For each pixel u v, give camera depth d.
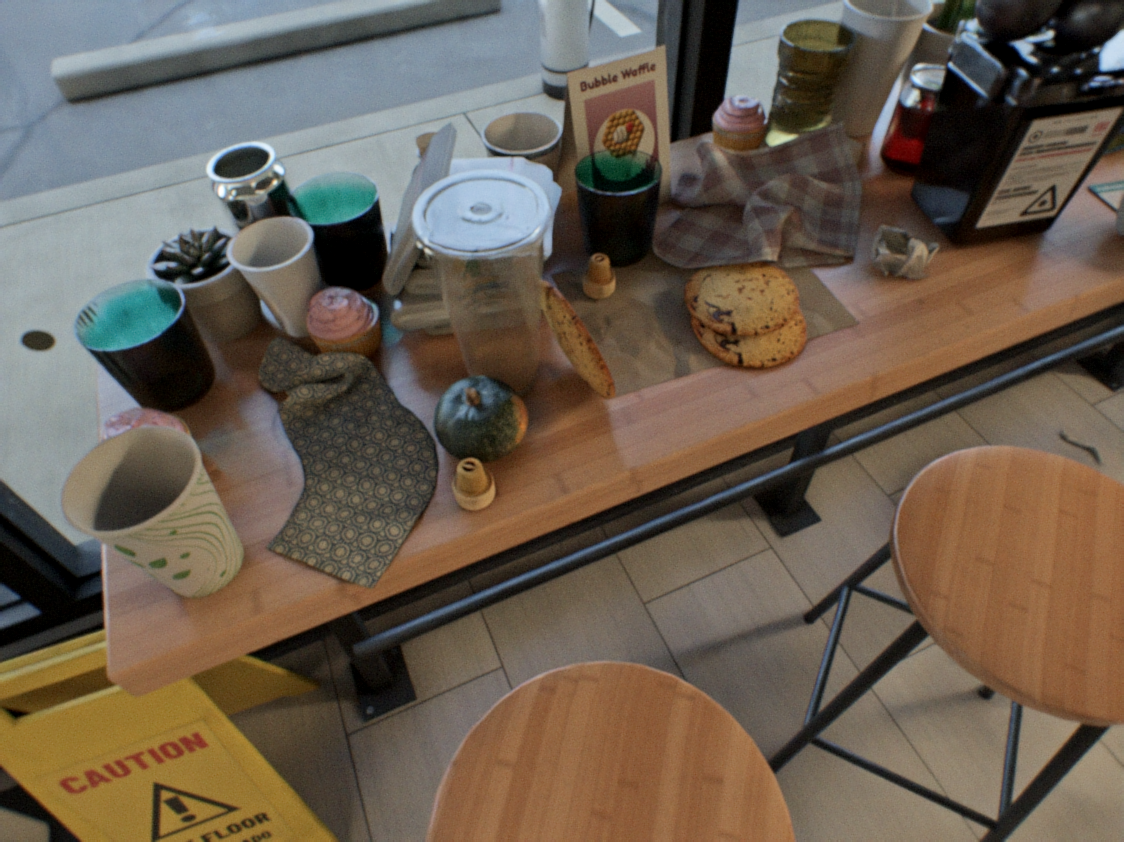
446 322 0.621
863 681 0.928
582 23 2.567
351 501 0.549
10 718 0.813
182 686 0.864
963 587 0.781
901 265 0.694
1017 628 0.751
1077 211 0.752
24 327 2.044
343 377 0.618
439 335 0.663
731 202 0.744
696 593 1.479
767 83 2.800
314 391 0.595
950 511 0.840
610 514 1.592
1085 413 1.742
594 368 0.545
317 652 1.424
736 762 0.679
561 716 0.708
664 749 0.687
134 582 0.514
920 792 1.036
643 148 0.736
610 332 0.658
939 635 0.757
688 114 0.962
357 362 0.621
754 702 1.340
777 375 0.620
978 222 0.689
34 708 0.915
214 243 0.637
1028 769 1.256
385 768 1.287
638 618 1.449
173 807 0.988
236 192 0.621
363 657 1.157
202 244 0.626
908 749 1.281
